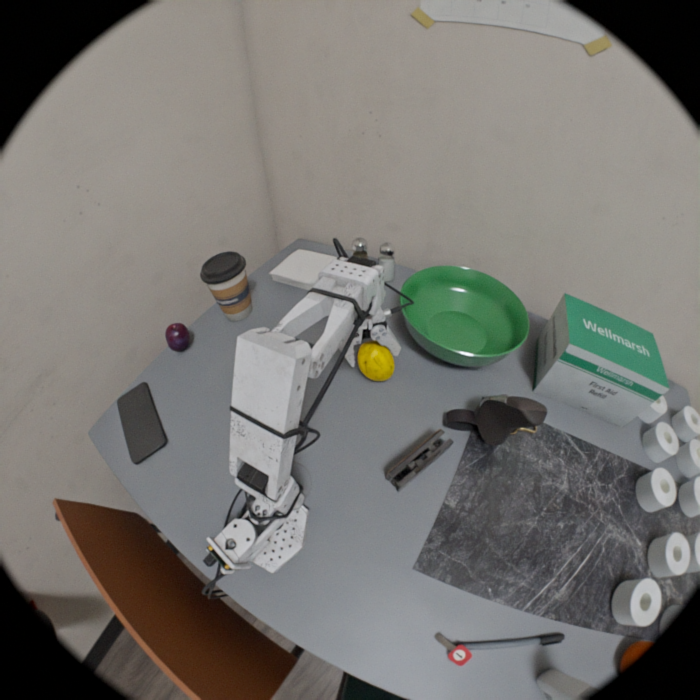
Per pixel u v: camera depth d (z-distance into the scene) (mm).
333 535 312
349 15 290
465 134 386
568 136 299
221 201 575
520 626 222
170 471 355
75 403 414
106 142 292
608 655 166
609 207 334
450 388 444
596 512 297
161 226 471
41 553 343
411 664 208
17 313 269
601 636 186
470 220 500
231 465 233
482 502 329
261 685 204
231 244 663
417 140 434
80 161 271
